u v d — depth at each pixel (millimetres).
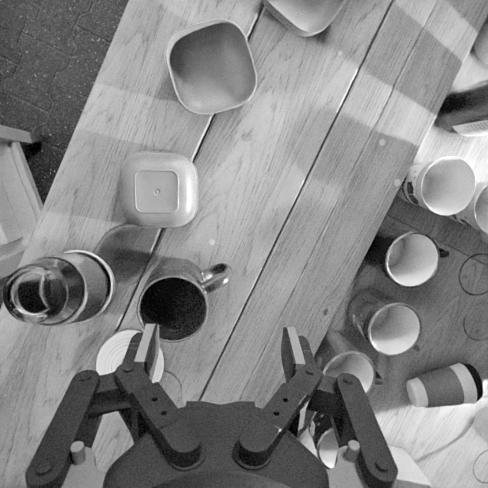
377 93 542
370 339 558
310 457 155
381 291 633
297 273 571
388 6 526
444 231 647
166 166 477
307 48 519
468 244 658
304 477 147
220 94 508
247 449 146
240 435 152
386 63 537
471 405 715
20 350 533
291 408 170
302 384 192
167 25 490
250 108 522
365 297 611
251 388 592
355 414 176
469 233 655
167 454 150
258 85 518
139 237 530
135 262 534
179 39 471
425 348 680
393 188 569
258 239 554
